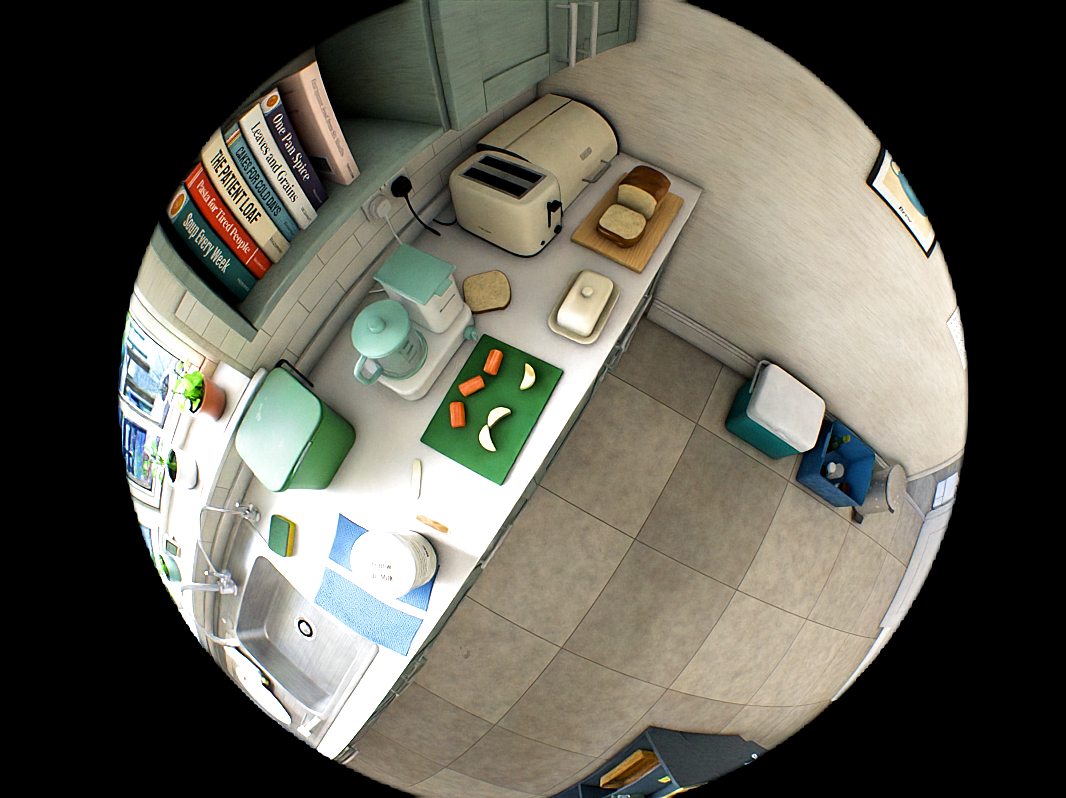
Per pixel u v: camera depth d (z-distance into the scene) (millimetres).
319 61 306
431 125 447
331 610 708
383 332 690
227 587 652
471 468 806
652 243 956
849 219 742
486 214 856
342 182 411
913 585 1101
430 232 995
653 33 565
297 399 650
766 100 593
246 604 712
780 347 1487
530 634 1498
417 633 707
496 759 1239
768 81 517
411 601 729
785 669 1341
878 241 704
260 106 184
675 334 1894
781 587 1511
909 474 1363
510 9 295
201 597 600
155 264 275
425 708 1351
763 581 1529
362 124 466
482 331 904
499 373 864
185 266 211
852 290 954
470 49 331
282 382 661
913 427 1126
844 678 1166
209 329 510
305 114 276
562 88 937
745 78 563
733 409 1723
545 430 837
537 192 794
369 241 844
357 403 857
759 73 509
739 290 1371
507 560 1600
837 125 472
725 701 1320
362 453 823
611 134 1000
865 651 1220
